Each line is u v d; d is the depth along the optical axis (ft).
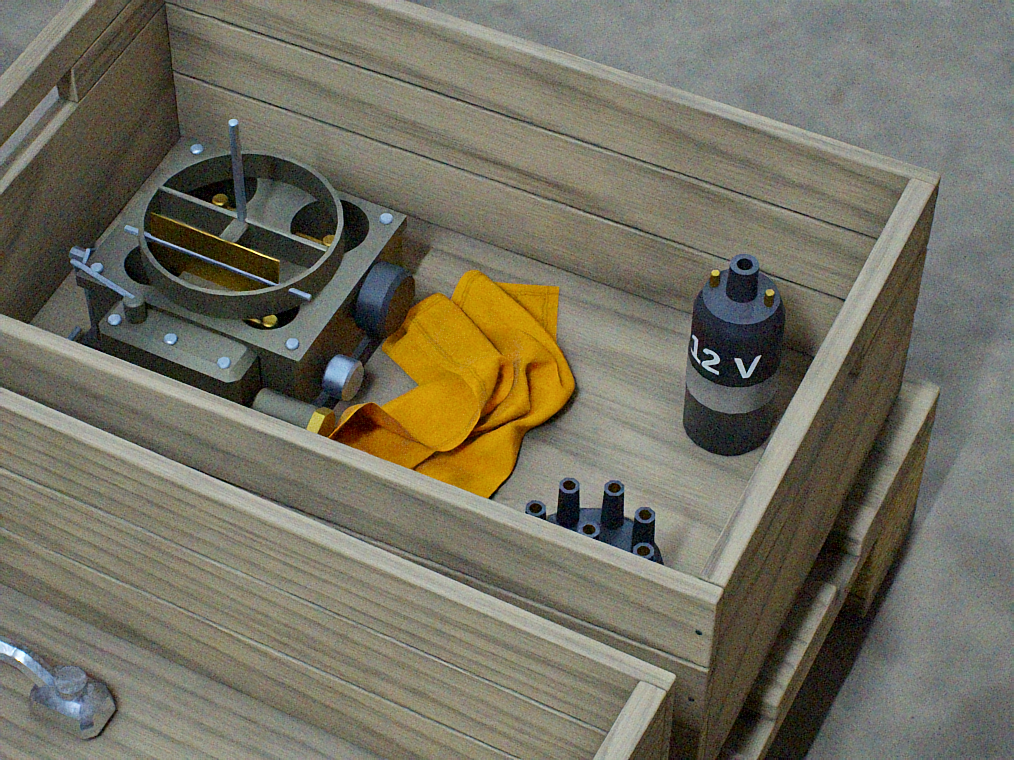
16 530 5.036
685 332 5.705
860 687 5.704
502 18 7.169
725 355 5.234
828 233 5.369
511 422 5.426
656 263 5.667
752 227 5.457
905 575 5.909
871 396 5.293
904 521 5.872
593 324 5.718
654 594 4.519
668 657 4.636
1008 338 6.397
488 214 5.801
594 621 4.658
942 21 7.181
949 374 6.316
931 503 6.049
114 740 4.985
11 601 5.201
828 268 5.441
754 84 7.001
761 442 5.478
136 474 4.676
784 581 5.057
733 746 5.124
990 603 5.859
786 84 7.003
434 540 4.704
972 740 5.615
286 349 5.315
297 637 4.802
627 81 5.336
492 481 5.398
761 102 6.954
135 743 4.981
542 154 5.587
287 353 5.308
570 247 5.756
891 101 6.963
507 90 5.497
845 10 7.207
